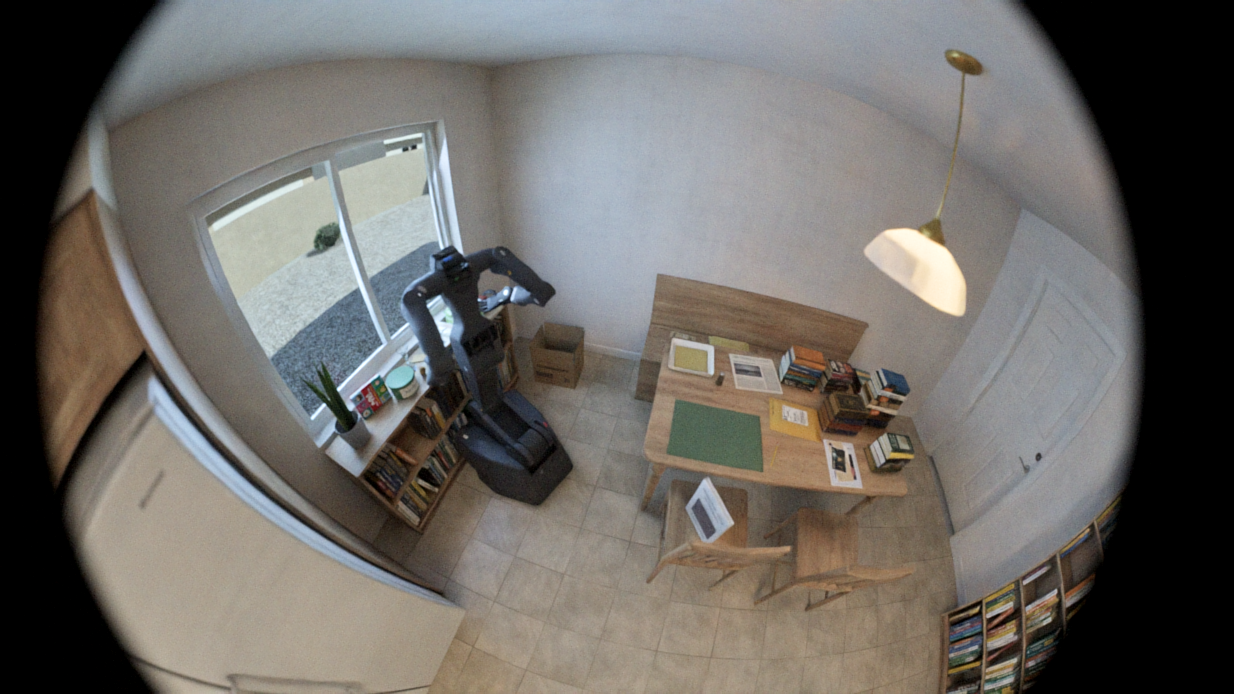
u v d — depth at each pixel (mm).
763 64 1096
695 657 1062
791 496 1770
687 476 1966
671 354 1781
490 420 1690
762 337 2280
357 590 544
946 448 1576
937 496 1442
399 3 438
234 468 376
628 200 2019
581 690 951
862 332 1917
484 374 1484
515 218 2351
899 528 1368
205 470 219
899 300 1672
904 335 1796
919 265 507
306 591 383
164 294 345
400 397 1447
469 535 1617
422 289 1100
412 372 1487
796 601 1207
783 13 484
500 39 1022
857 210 1480
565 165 1978
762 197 1706
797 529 1209
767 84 1244
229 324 643
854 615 1013
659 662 1063
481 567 1469
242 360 717
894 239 585
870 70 596
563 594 1382
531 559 1535
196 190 371
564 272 2539
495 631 1183
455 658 1023
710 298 2235
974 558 744
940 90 374
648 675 1008
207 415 367
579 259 2424
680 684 948
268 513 357
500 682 954
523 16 768
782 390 1552
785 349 2268
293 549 379
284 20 223
